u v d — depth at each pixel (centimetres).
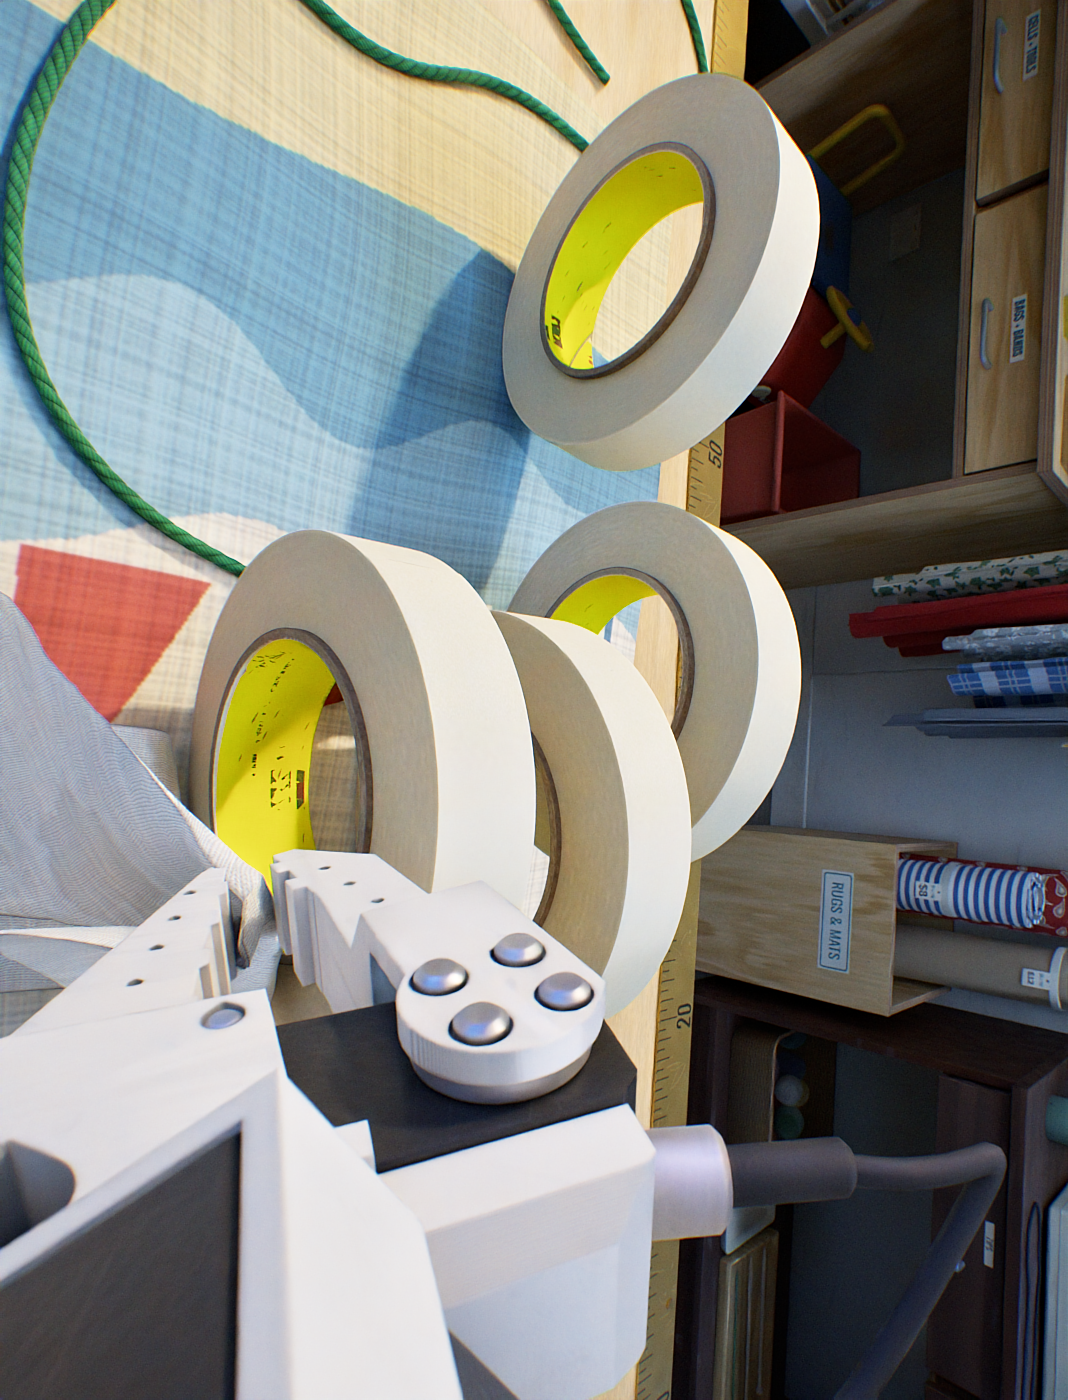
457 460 31.6
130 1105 7.4
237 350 25.4
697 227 42.7
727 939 181.1
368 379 28.7
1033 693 137.8
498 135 32.8
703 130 27.0
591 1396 7.7
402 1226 5.7
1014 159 135.8
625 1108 8.3
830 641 208.0
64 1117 7.2
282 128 26.3
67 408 22.1
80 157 22.2
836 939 163.4
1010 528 157.2
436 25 30.5
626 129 29.7
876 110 167.4
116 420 23.0
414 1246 5.7
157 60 23.6
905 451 197.6
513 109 33.3
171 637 24.1
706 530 26.1
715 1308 177.2
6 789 20.1
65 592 22.1
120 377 23.0
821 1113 191.6
